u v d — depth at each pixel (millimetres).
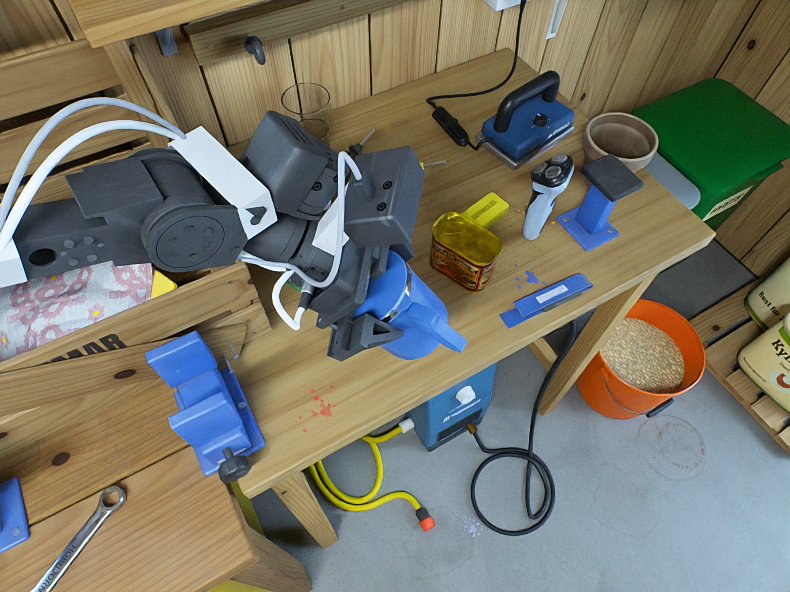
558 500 1481
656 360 1512
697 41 1500
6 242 304
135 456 660
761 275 1870
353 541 1417
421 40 999
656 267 829
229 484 671
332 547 1408
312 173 399
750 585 1378
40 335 655
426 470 1518
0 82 651
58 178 785
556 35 1179
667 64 1510
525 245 844
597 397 1552
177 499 634
